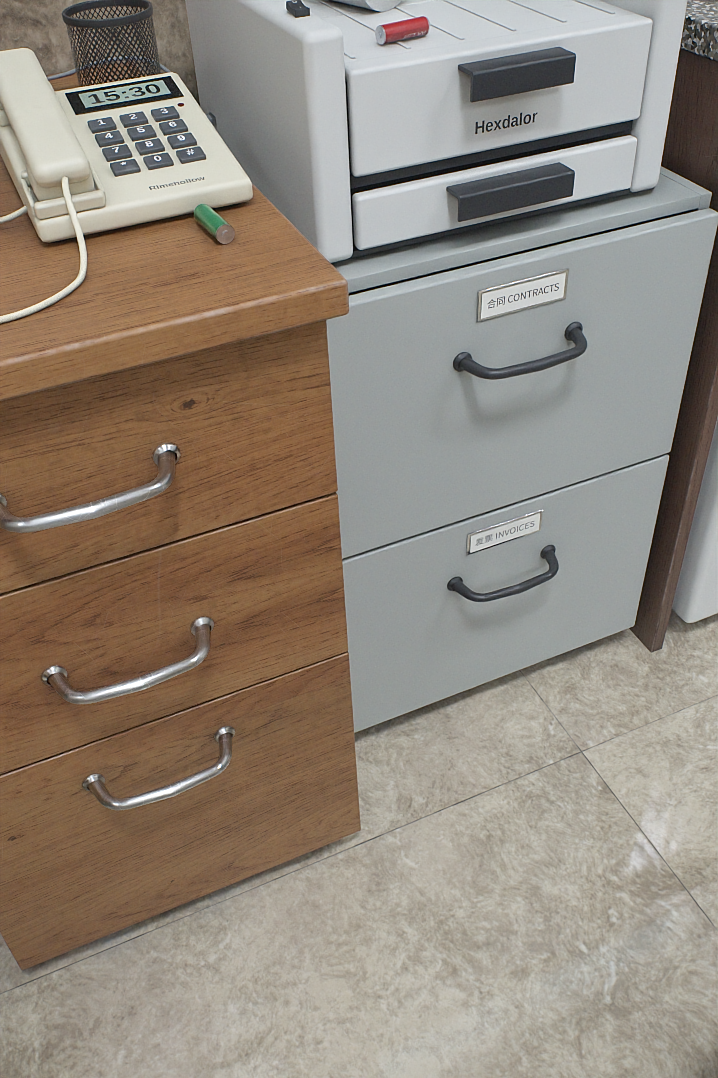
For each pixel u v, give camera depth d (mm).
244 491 780
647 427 1134
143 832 987
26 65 796
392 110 822
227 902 1138
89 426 688
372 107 813
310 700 971
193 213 778
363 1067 996
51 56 1088
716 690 1344
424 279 901
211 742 947
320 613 901
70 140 723
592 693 1349
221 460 753
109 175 767
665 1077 977
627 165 950
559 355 954
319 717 993
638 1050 997
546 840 1181
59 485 707
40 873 959
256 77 891
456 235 938
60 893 991
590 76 879
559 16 898
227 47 944
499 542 1145
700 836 1177
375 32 845
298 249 720
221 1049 1015
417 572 1121
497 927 1102
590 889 1132
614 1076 980
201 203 764
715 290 1057
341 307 691
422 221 894
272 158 918
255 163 971
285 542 831
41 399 661
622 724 1307
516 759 1272
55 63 1094
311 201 854
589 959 1070
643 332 1040
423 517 1071
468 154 891
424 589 1144
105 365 644
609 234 958
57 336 636
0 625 760
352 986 1058
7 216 757
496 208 888
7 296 682
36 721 836
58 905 1001
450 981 1058
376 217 873
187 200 758
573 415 1072
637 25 868
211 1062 1005
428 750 1288
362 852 1179
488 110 858
